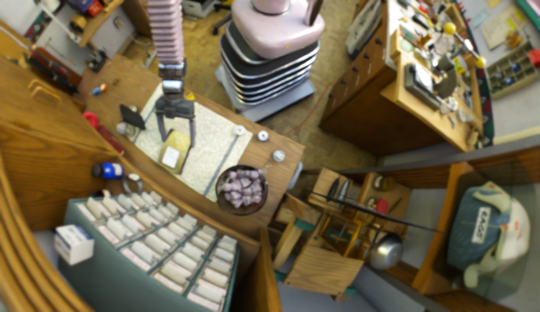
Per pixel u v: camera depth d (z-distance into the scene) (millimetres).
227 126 670
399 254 192
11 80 157
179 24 366
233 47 796
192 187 597
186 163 621
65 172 244
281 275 348
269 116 1392
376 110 827
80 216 148
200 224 405
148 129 647
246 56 775
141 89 700
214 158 633
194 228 395
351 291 326
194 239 348
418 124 714
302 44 687
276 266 374
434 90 407
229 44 835
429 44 594
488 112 415
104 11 824
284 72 941
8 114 105
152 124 654
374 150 1273
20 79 204
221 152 641
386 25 650
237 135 662
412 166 478
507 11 260
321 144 1362
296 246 1124
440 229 247
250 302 213
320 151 1346
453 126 414
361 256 253
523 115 216
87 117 595
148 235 238
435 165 372
